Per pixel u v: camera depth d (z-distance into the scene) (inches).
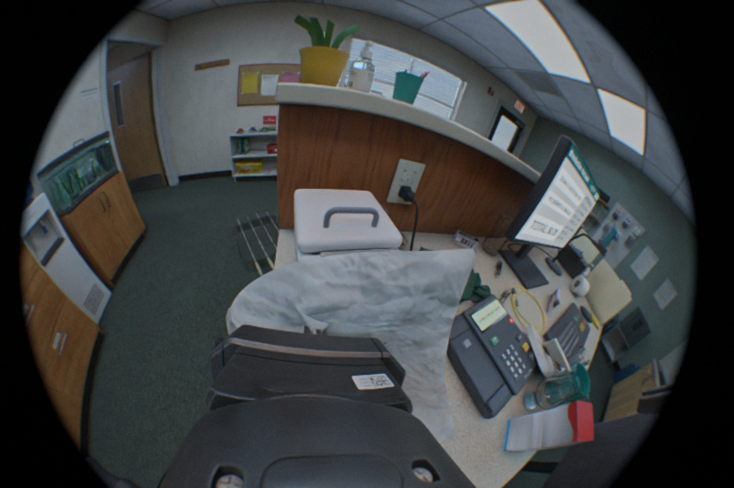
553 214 14.64
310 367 3.08
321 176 14.80
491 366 10.04
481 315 12.66
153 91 32.96
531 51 24.51
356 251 8.26
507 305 16.26
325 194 10.66
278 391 1.99
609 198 45.86
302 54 8.54
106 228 23.71
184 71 36.80
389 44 53.59
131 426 10.64
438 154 15.12
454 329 11.64
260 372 2.53
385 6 32.45
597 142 44.50
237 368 2.42
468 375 9.63
